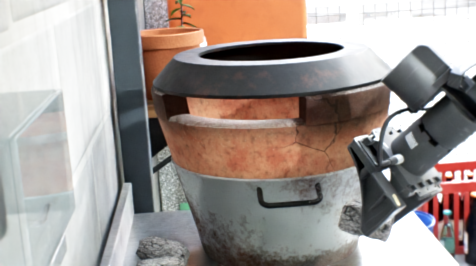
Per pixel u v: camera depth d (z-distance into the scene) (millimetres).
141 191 1447
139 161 1435
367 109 1070
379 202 965
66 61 963
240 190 1082
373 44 9905
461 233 3194
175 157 1155
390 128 1005
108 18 1468
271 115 1335
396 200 943
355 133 1074
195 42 1517
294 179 1062
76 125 1004
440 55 912
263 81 1029
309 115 1027
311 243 1119
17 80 696
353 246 1185
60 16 944
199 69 1078
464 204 3142
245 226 1109
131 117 1416
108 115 1356
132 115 1415
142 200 1451
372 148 977
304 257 1127
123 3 1371
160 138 1584
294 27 2042
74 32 1044
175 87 1087
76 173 977
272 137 1035
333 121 1041
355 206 1008
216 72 1058
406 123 5527
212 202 1119
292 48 1323
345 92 1041
